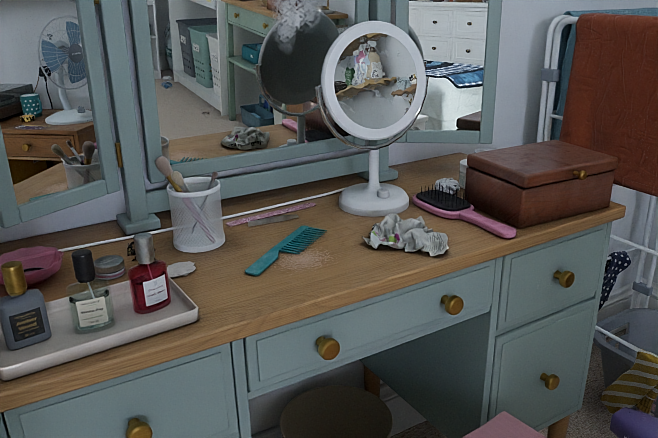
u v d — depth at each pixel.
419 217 1.012
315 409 1.419
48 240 1.009
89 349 0.687
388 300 0.888
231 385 0.793
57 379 0.654
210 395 0.778
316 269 0.891
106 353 0.696
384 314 0.893
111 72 0.942
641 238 2.040
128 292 0.825
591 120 1.358
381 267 0.893
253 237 1.006
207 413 0.784
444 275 0.936
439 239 0.975
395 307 0.900
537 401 1.180
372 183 1.120
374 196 1.101
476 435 0.986
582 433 1.645
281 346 0.813
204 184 1.100
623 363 1.595
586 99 1.351
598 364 1.940
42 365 0.662
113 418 0.716
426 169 1.344
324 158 1.293
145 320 0.756
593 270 1.140
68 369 0.667
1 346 0.704
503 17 1.428
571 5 1.532
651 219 1.882
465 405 1.141
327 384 1.498
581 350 1.206
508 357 1.084
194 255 0.944
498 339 1.057
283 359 0.821
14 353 0.690
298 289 0.834
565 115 1.397
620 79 1.269
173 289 0.824
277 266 0.902
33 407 0.664
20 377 0.654
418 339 1.233
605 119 1.321
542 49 1.526
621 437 1.303
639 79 1.231
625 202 1.924
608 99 1.304
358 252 0.943
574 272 1.109
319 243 0.978
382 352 1.368
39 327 0.705
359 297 0.842
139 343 0.715
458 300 0.922
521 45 1.485
